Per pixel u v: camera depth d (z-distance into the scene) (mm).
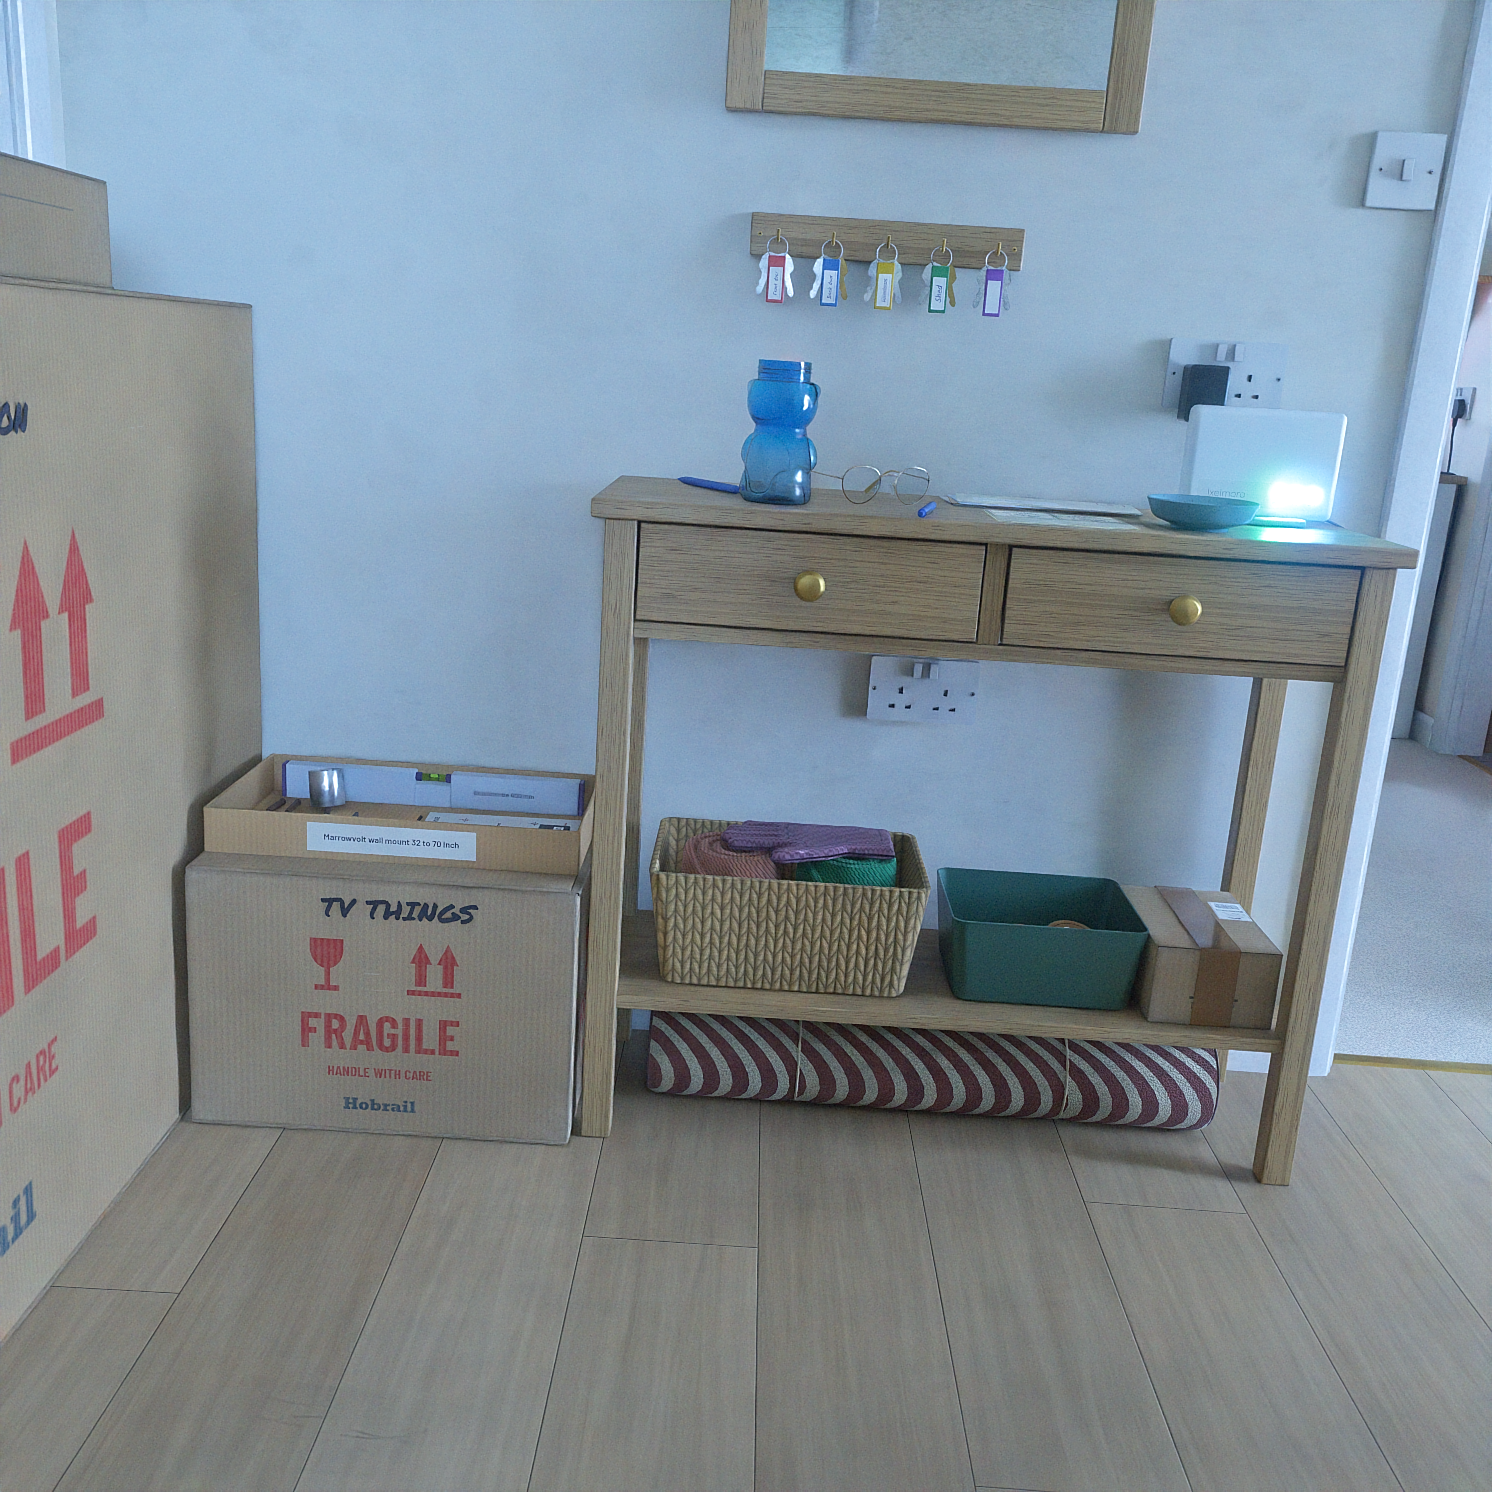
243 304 1849
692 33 1817
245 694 1951
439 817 1944
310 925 1748
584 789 1997
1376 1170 1890
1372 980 2500
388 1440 1320
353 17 1821
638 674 1962
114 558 1532
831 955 1814
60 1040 1483
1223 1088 2080
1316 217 1856
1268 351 1888
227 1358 1412
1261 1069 2135
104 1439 1304
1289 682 2006
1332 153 1837
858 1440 1356
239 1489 1257
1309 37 1805
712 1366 1441
